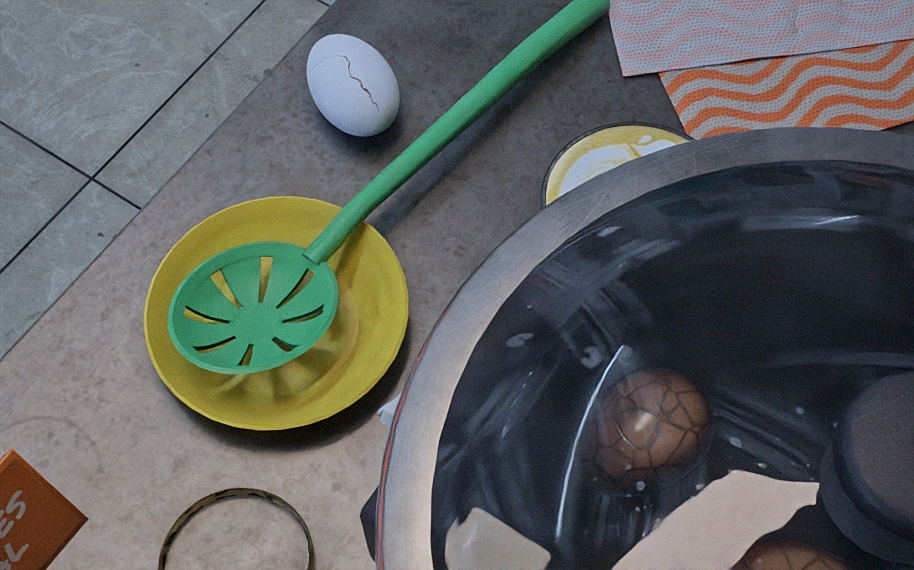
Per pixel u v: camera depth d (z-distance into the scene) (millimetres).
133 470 574
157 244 629
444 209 636
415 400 384
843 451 313
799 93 663
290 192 642
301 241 618
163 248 628
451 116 627
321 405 572
